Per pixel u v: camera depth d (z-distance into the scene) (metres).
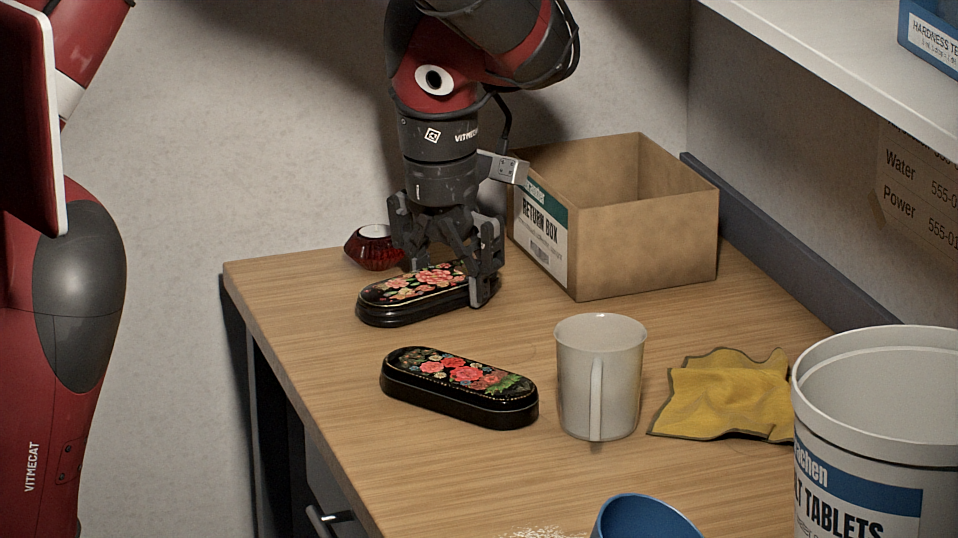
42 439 1.521
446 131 2.064
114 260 1.551
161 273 2.315
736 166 2.346
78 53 1.696
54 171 1.403
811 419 1.552
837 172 2.111
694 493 1.804
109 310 1.539
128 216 2.277
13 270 1.520
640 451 1.877
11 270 1.517
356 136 2.332
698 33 2.395
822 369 1.660
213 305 2.350
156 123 2.248
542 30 1.909
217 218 2.313
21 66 1.387
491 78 1.989
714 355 2.032
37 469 1.528
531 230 2.271
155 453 2.395
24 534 1.544
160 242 2.301
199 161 2.281
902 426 1.708
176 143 2.264
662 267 2.201
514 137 2.397
